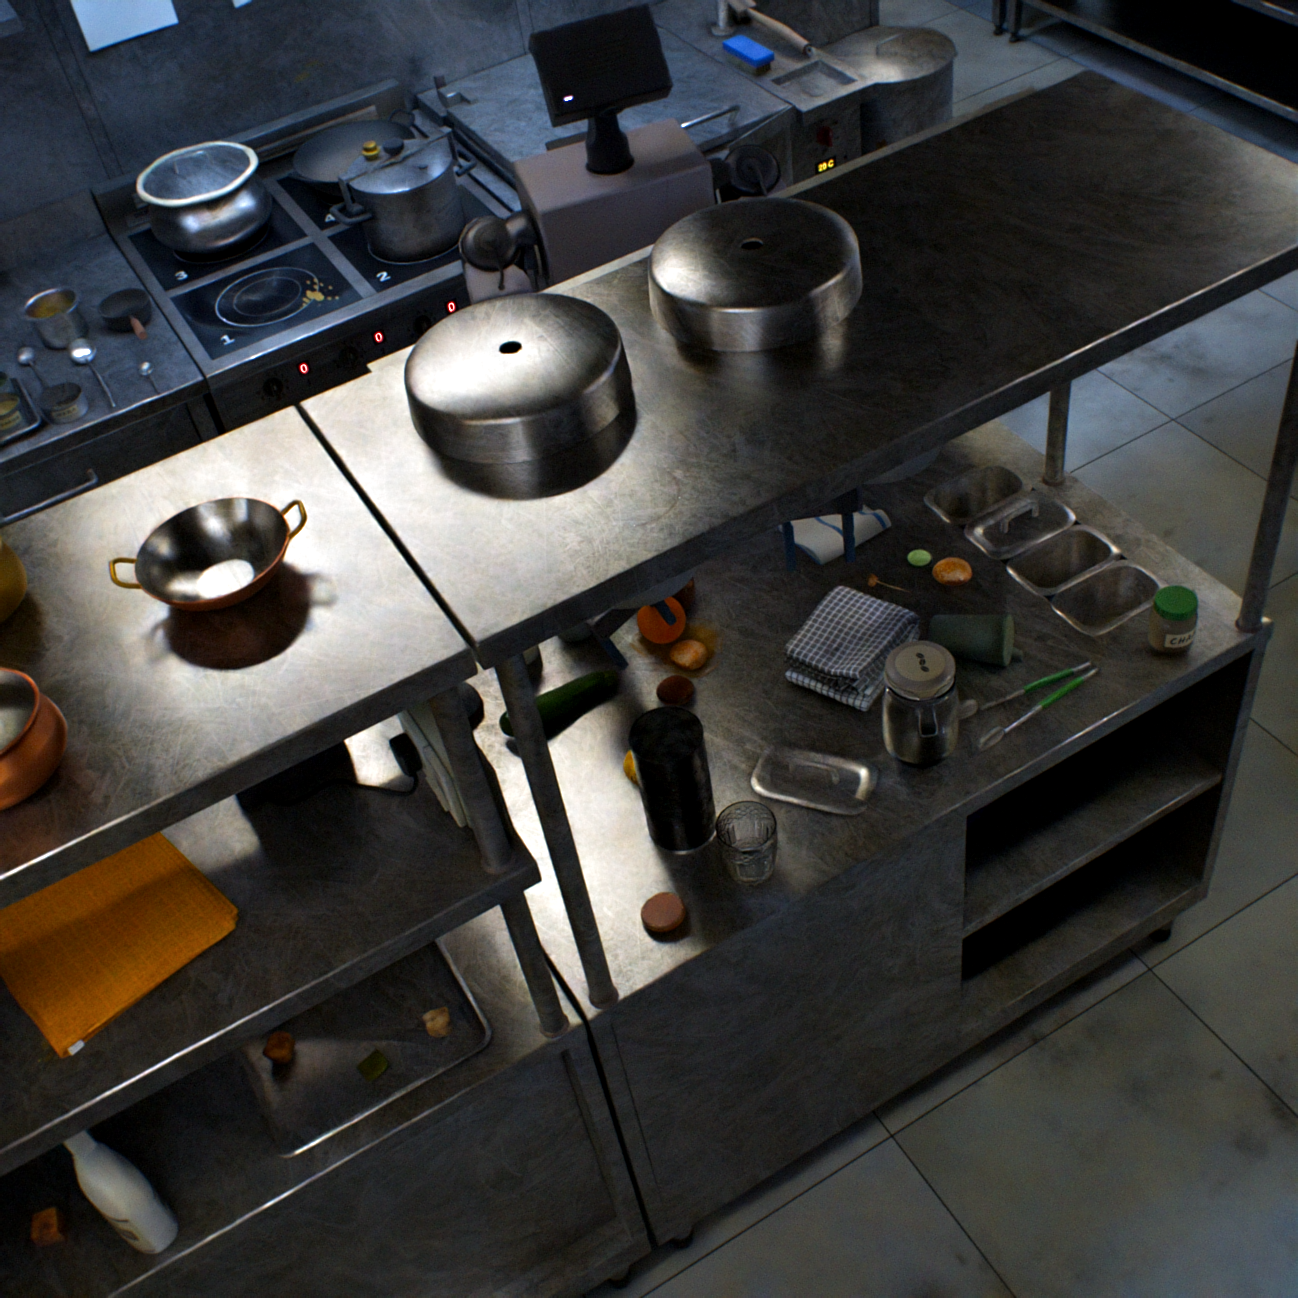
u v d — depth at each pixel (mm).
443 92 3731
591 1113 2083
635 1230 2366
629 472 1584
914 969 2333
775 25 3746
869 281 1781
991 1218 2534
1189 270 1712
